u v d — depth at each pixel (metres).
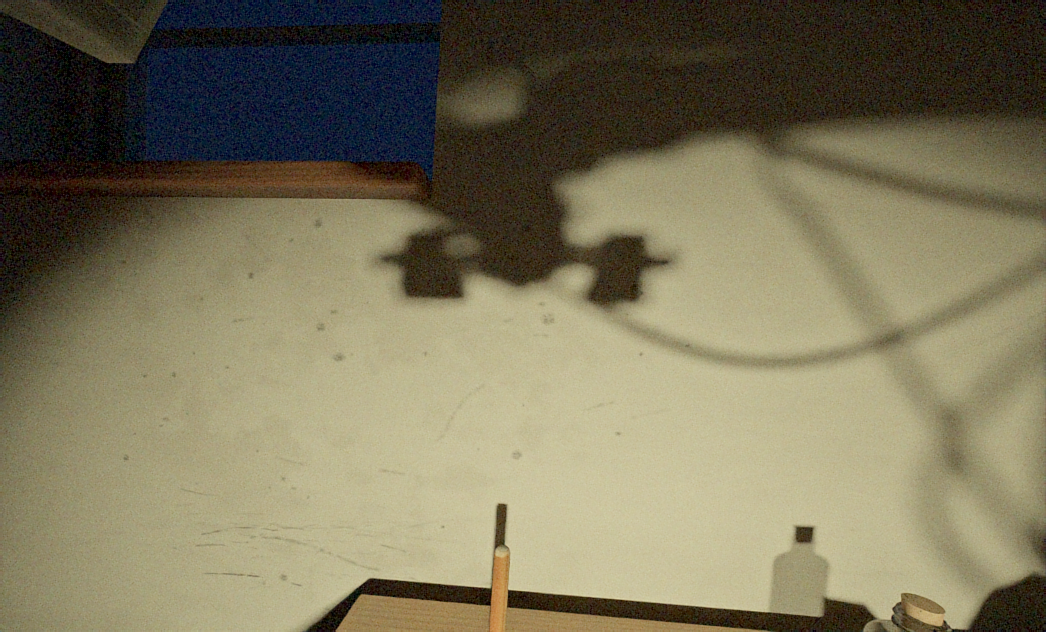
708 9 0.263
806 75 0.260
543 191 0.276
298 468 0.299
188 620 0.312
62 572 0.319
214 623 0.310
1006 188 0.253
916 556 0.267
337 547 0.299
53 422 0.314
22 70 0.592
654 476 0.278
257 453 0.301
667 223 0.271
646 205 0.271
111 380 0.309
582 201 0.275
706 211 0.268
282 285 0.294
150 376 0.306
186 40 0.661
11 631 0.325
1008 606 0.263
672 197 0.270
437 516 0.292
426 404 0.289
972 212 0.255
